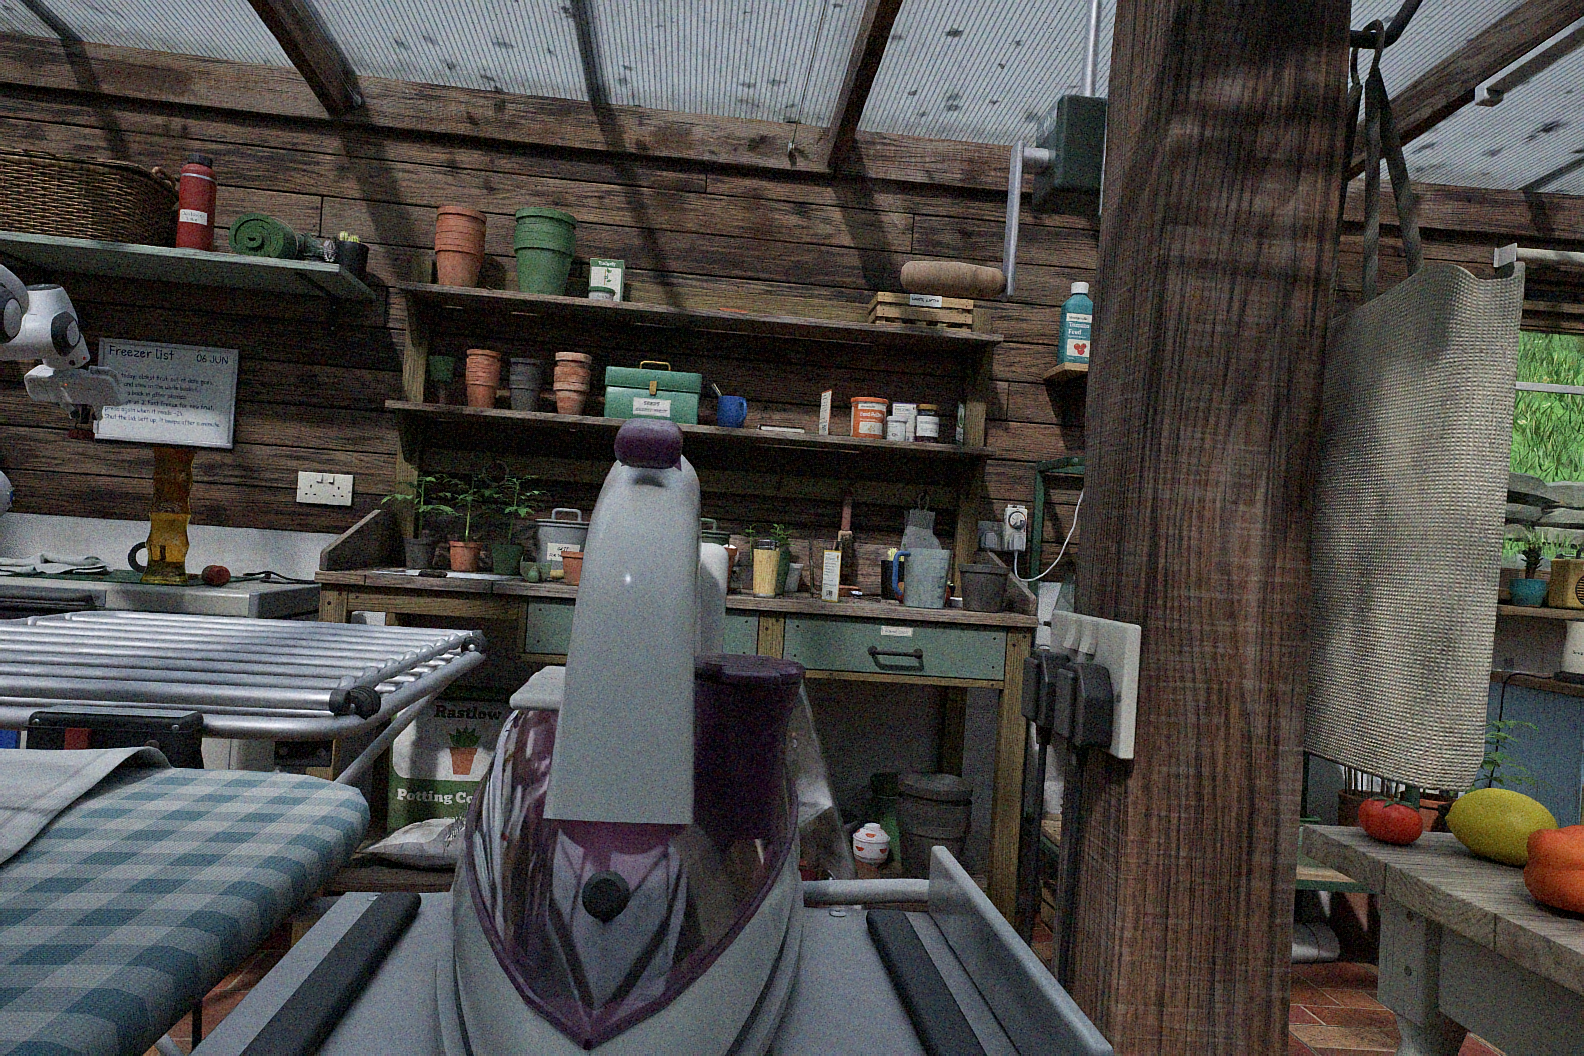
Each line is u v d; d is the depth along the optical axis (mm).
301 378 3097
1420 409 669
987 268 858
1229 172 722
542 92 3128
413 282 2927
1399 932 1157
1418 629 656
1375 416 706
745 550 3169
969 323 3064
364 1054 264
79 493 3044
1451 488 644
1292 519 724
